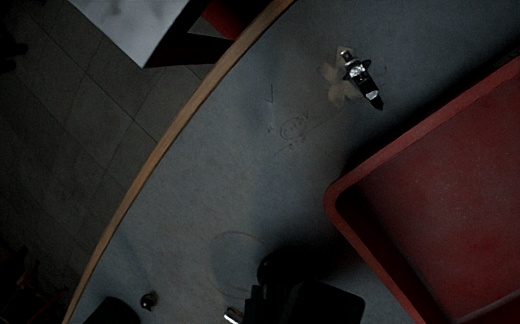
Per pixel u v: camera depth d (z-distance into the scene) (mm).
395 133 192
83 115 1048
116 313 389
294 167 240
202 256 318
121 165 1161
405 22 160
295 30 178
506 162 194
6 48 761
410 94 188
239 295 342
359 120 207
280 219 271
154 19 252
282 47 187
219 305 360
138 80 932
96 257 364
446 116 141
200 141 242
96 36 840
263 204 266
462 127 189
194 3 249
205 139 240
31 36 839
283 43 185
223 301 354
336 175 237
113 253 350
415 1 149
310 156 232
